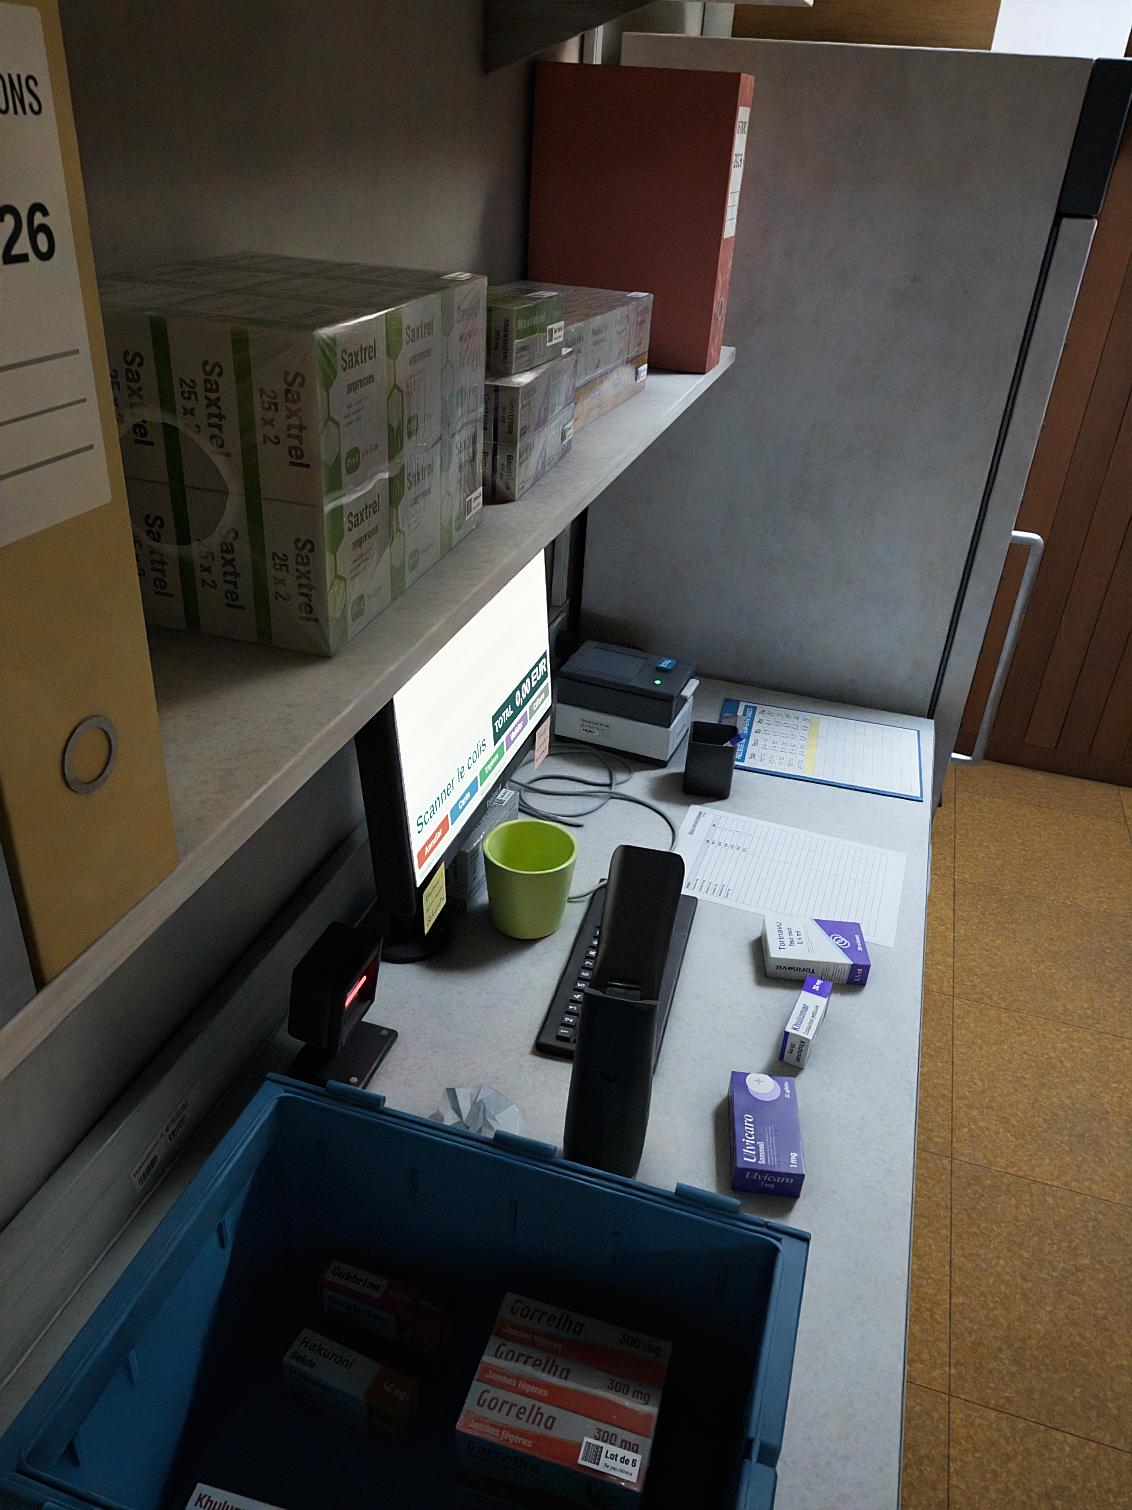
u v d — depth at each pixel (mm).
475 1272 823
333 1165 820
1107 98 1418
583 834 1482
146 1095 930
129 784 418
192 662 627
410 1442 793
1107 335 2978
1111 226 2859
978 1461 1707
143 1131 934
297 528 608
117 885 424
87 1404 633
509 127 1317
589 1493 675
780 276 1629
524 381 892
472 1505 722
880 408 1672
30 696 359
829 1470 799
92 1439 647
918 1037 1188
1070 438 3117
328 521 607
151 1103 937
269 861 1108
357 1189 823
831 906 1377
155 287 650
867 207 1554
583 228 1389
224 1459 776
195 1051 991
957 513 1710
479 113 1228
